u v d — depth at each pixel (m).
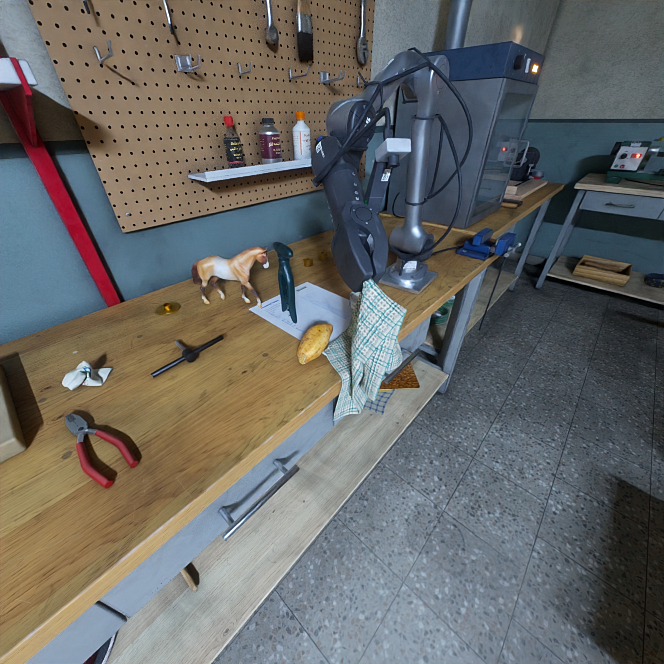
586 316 2.259
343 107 0.501
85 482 0.405
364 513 1.155
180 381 0.559
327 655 0.852
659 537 1.081
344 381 0.563
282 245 0.616
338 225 0.489
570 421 1.491
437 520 1.132
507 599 0.946
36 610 0.300
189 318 0.733
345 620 0.910
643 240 2.440
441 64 0.566
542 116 2.520
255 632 0.891
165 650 0.752
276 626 0.901
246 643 0.872
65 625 0.311
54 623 0.300
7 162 0.574
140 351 0.631
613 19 2.069
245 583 0.859
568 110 2.403
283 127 0.943
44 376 0.573
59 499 0.387
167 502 0.383
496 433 1.439
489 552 1.048
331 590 0.968
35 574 0.324
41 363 0.603
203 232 0.910
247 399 0.522
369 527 1.115
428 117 0.622
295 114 0.956
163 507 0.378
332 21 0.924
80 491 0.395
